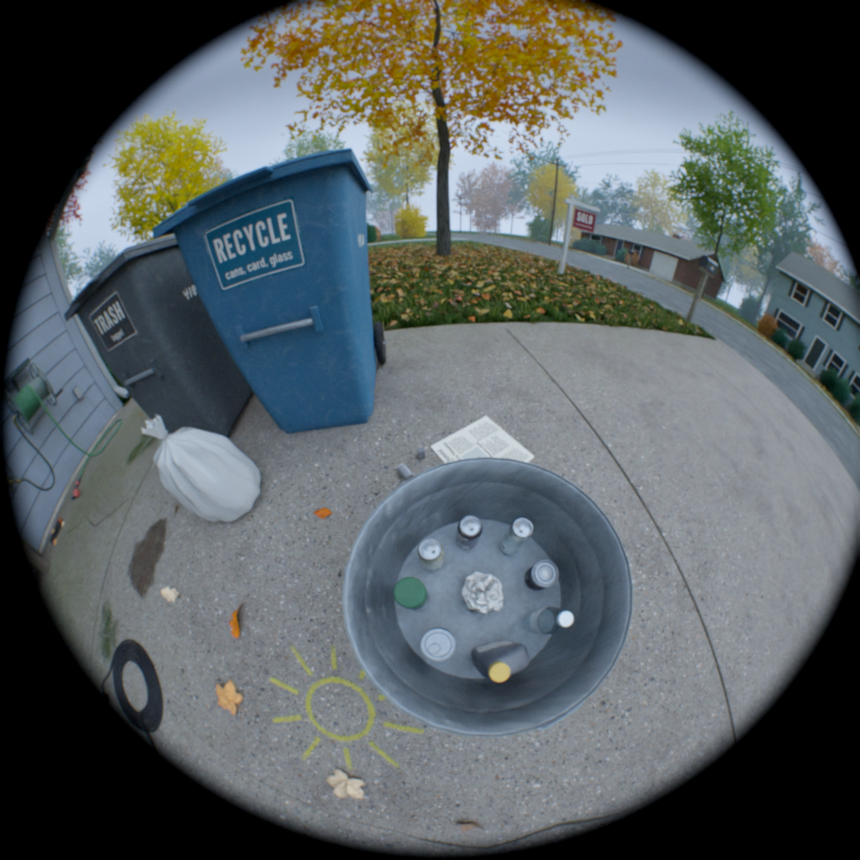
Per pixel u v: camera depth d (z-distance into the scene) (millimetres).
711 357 1772
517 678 333
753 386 1378
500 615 488
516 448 905
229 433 954
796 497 433
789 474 558
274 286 531
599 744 164
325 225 457
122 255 222
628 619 268
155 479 706
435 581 564
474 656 366
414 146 16898
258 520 662
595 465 831
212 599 425
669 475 756
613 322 1994
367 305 959
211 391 800
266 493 744
